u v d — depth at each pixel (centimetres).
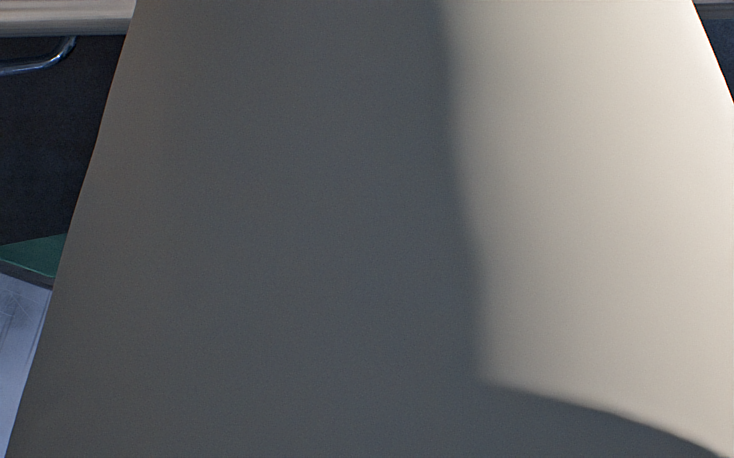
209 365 9.6
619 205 10.9
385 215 10.5
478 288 9.7
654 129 12.4
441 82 12.0
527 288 9.7
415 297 9.6
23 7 28.4
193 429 9.1
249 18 14.0
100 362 10.6
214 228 11.0
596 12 14.0
